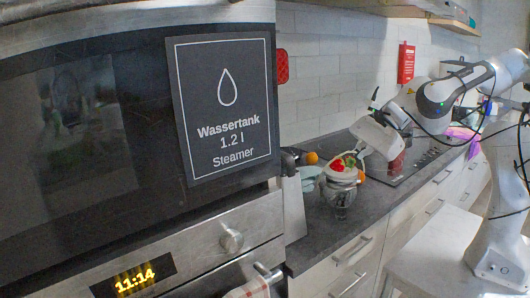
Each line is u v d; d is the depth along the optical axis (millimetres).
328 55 1277
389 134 729
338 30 1260
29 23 187
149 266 386
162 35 294
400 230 1034
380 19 1438
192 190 399
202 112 366
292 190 636
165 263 405
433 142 1321
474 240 659
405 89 740
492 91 626
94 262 336
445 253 710
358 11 1292
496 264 586
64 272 321
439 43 2046
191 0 297
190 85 341
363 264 903
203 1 307
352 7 1179
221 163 415
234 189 450
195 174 392
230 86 380
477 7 2548
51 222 271
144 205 355
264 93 422
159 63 305
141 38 279
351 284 899
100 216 315
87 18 228
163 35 294
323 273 740
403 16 1369
